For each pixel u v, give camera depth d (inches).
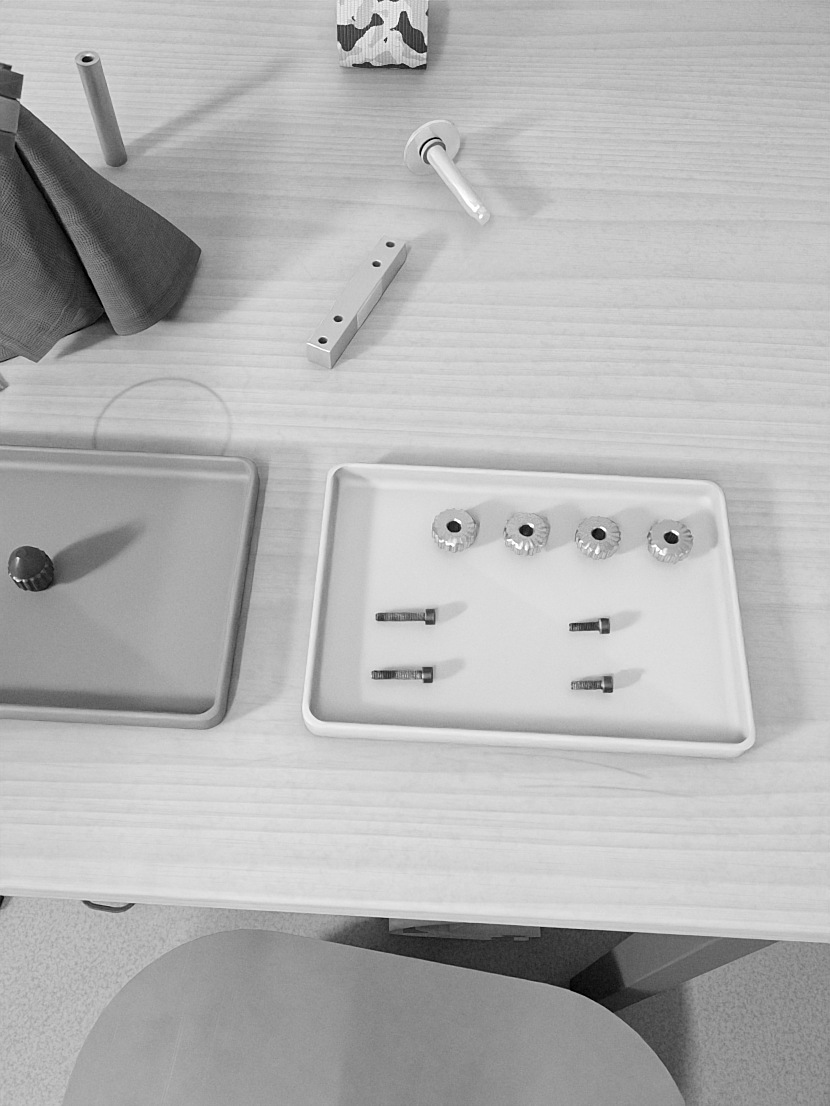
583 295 19.47
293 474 17.29
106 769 14.65
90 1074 28.59
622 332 19.01
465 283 19.59
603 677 15.06
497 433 17.78
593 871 14.01
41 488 16.94
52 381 18.24
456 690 15.21
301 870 13.97
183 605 15.87
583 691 15.23
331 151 21.47
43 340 17.77
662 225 20.47
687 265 19.91
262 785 14.56
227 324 18.98
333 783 14.59
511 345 18.81
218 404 18.03
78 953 41.13
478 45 23.39
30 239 16.30
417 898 13.80
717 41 23.58
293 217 20.45
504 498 16.96
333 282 19.56
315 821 14.31
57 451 16.83
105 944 41.31
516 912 13.75
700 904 13.81
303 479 17.24
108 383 18.24
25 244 16.32
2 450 16.86
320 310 19.19
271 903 13.86
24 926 41.62
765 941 22.14
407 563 16.30
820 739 15.02
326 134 21.75
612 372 18.52
